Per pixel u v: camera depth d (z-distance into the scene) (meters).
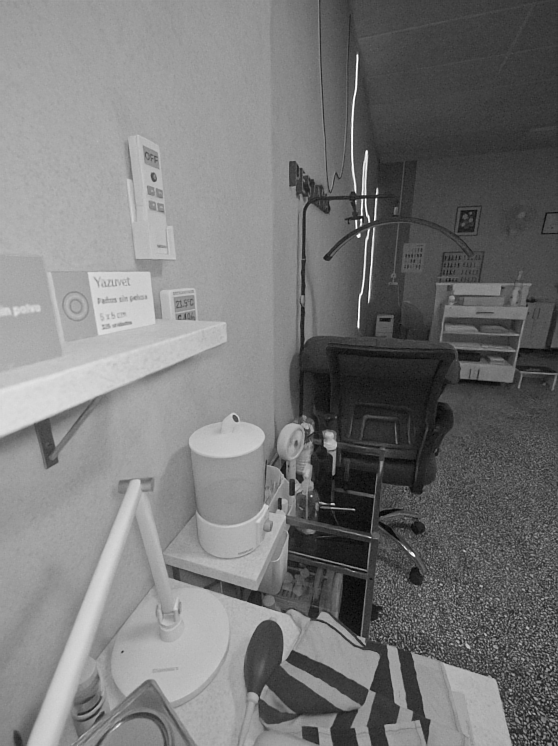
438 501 2.012
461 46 2.773
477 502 2.001
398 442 1.334
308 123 1.695
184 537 0.671
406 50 2.821
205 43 0.619
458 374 1.518
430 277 6.065
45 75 0.358
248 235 0.868
